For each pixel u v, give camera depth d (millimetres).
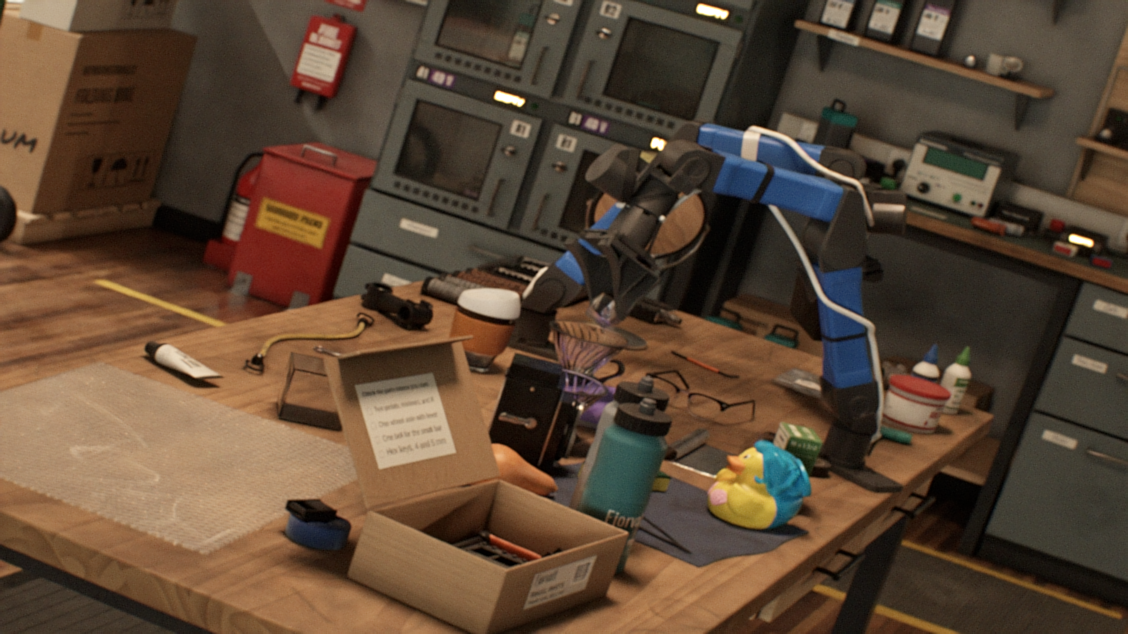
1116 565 5870
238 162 7310
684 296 6261
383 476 2443
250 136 7283
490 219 6493
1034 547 5946
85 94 6781
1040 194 6318
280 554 2444
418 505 2489
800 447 3050
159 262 6973
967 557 6011
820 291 3252
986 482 5986
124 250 7010
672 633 2504
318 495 2667
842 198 3197
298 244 6781
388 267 6627
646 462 2607
